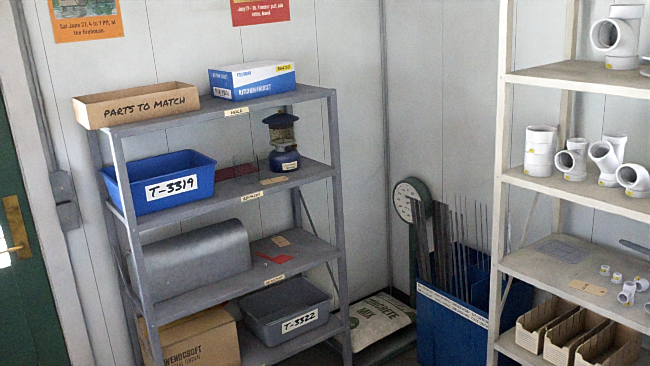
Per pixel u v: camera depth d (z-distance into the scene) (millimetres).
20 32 1988
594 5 1982
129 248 2418
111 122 1939
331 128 2393
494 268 2084
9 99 2003
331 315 2802
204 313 2447
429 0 2623
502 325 2412
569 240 2199
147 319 2096
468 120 2605
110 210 2289
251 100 2224
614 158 1714
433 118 2791
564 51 2046
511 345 2155
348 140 2978
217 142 2542
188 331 2326
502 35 1808
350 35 2825
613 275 1880
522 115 2352
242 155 2632
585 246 2141
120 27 2182
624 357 1945
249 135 2628
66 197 2172
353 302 3282
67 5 2055
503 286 2441
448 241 2468
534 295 2528
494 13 2343
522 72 1842
